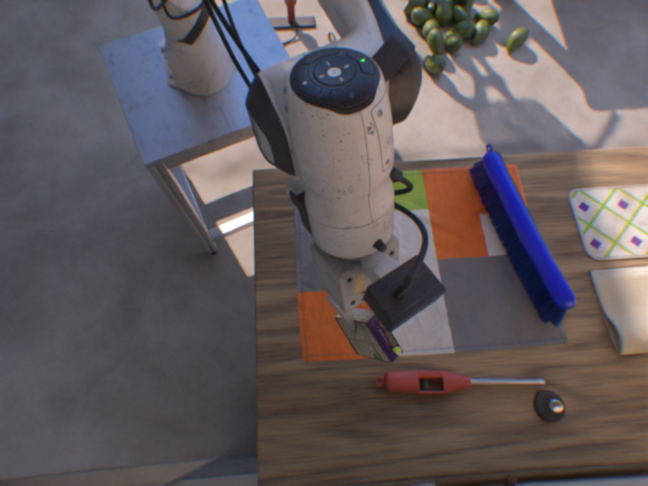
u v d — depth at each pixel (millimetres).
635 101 1894
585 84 1924
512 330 735
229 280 1585
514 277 768
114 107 1845
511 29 2031
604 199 823
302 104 314
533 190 831
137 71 1091
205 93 1063
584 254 787
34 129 1799
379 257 447
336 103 309
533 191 831
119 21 2011
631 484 630
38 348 1491
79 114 1829
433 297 414
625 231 801
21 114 1824
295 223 799
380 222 401
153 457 1378
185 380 1461
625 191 830
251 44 1128
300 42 1987
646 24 2049
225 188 1718
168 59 1001
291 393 695
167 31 919
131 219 1665
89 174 1730
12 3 2036
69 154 1761
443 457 666
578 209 815
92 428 1406
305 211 423
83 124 1812
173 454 1382
